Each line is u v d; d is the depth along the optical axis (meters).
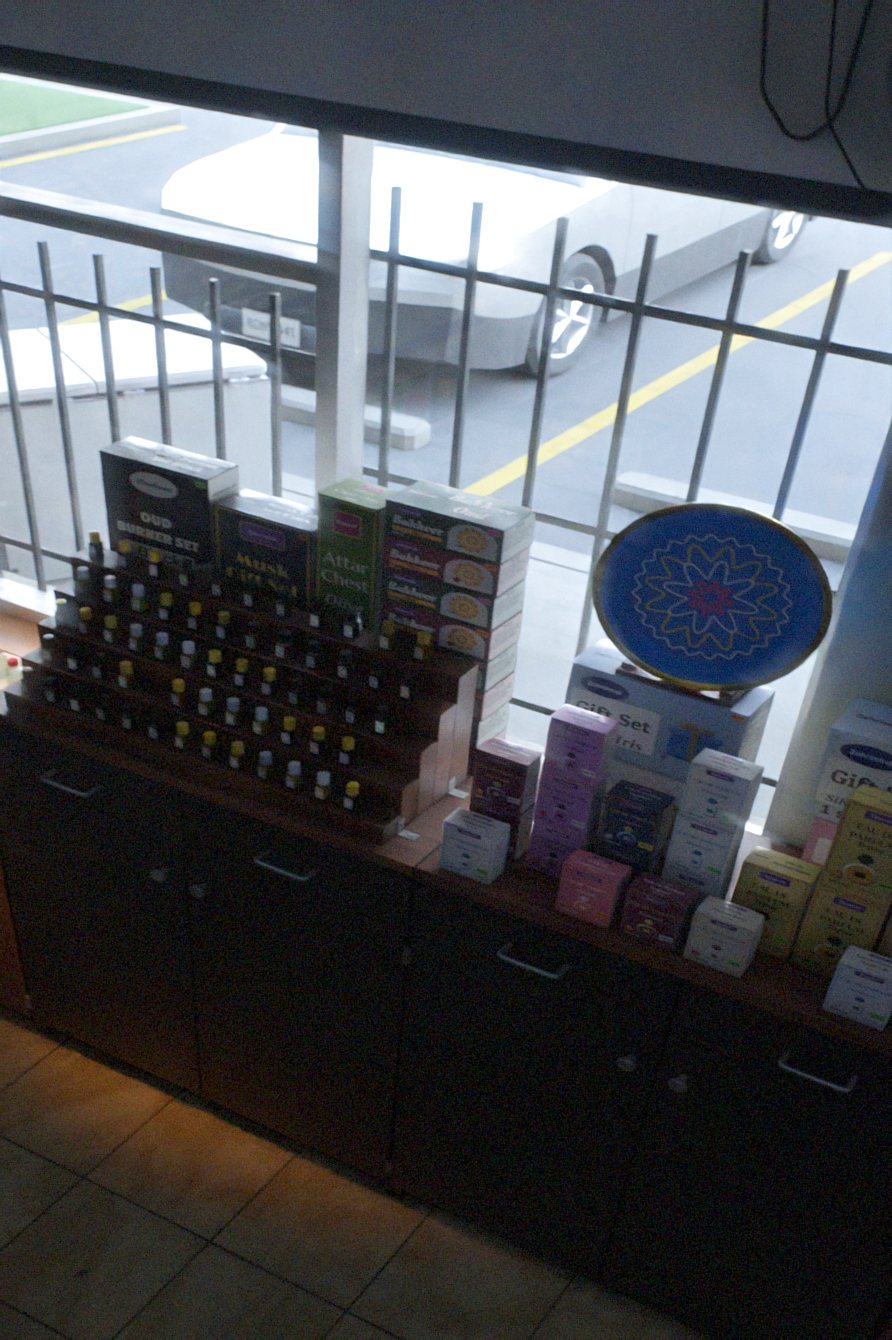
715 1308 2.750
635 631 2.256
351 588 2.518
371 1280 2.955
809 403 2.271
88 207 2.639
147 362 5.002
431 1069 2.735
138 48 2.203
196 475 2.544
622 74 1.888
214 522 2.605
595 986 2.367
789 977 2.236
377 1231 3.050
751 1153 2.429
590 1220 2.779
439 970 2.542
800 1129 2.334
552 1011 2.459
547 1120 2.653
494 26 1.930
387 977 2.629
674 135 1.902
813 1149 2.348
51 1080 3.342
